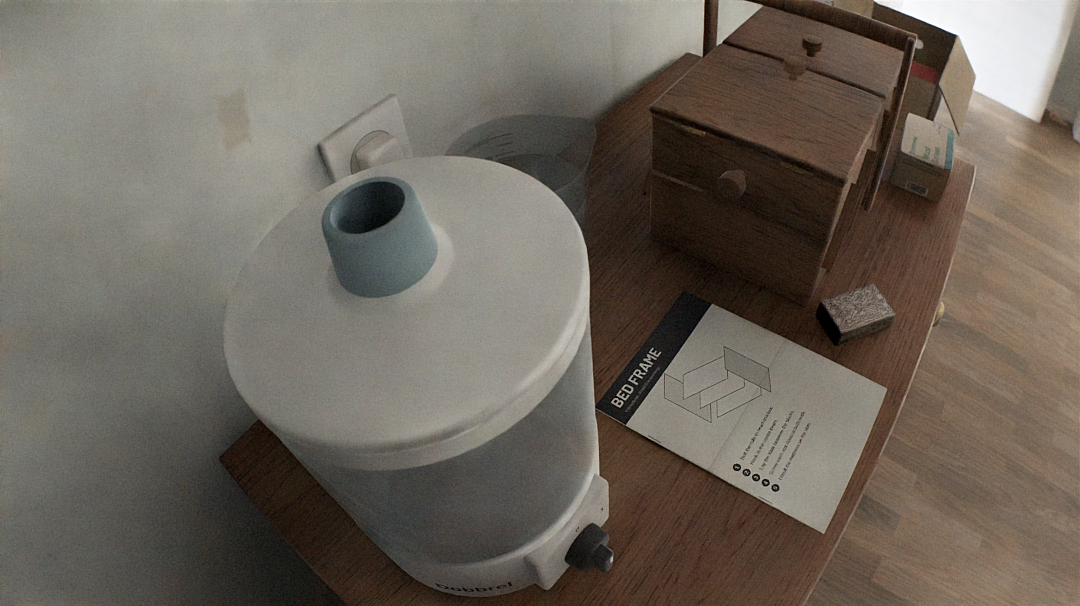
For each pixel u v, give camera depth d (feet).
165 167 1.211
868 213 2.018
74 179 1.026
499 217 0.956
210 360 1.550
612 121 2.488
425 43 1.678
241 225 1.464
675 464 1.510
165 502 1.578
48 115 0.912
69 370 1.175
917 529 4.114
